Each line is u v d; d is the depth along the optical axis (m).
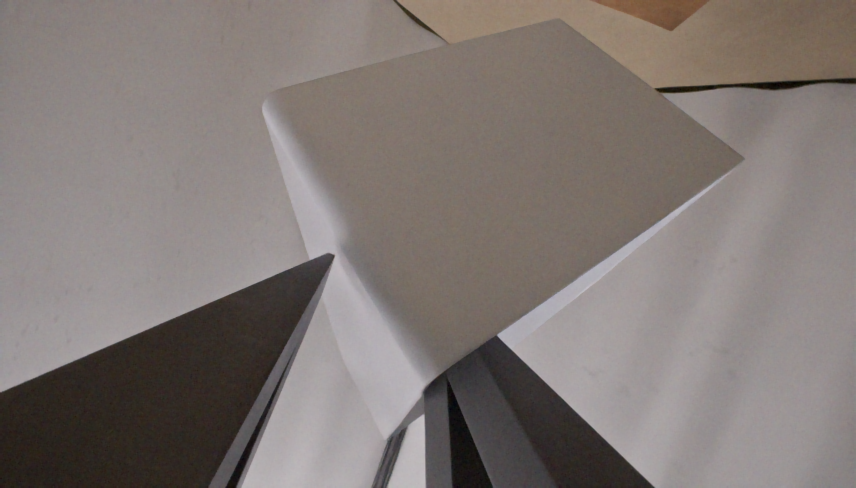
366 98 0.079
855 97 0.326
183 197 0.381
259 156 0.424
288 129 0.073
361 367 0.147
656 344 0.412
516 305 0.058
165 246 0.382
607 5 0.341
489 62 0.093
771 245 0.350
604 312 0.463
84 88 0.314
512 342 0.241
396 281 0.058
